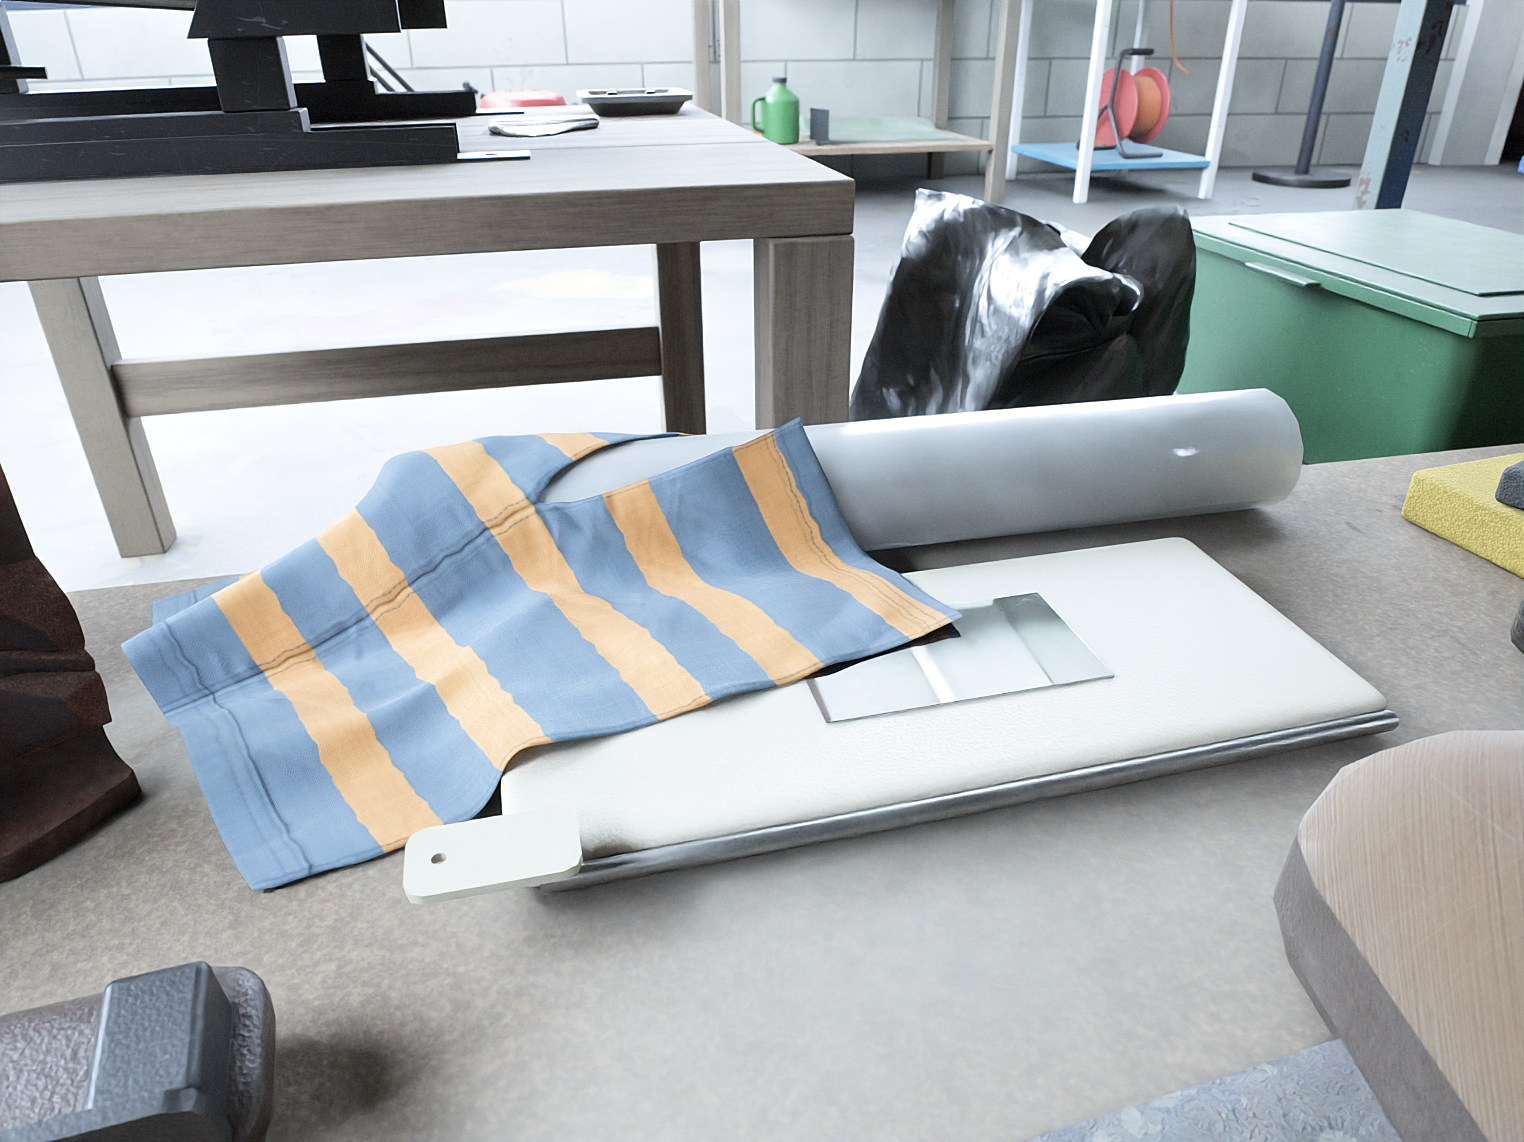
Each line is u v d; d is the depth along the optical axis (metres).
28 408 1.591
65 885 0.331
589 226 0.541
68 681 0.338
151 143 0.596
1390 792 0.272
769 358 0.597
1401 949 0.249
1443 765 0.268
